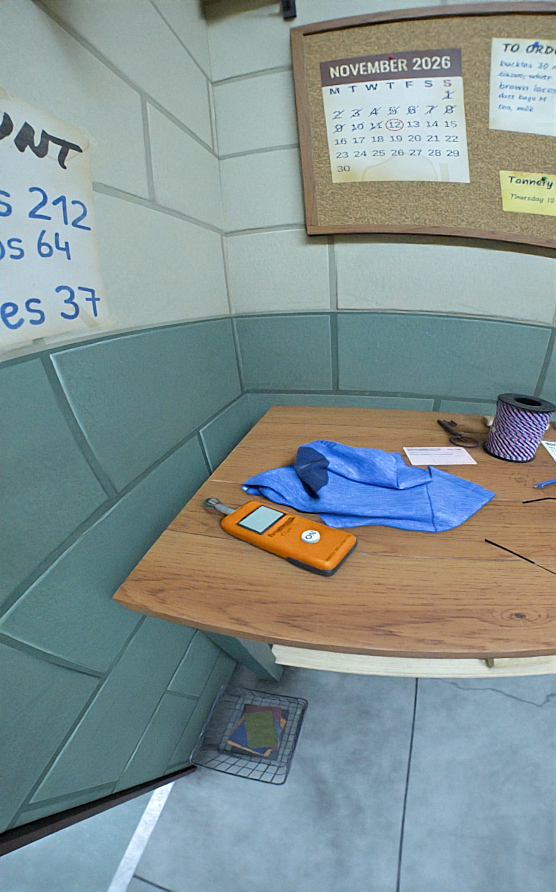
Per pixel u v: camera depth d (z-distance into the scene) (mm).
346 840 257
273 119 291
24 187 128
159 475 427
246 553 307
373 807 327
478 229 373
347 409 683
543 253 378
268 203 426
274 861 217
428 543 303
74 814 134
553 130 202
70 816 129
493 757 400
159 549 312
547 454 455
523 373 552
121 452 346
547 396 567
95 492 308
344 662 614
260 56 193
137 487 381
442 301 500
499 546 268
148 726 335
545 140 219
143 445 386
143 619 383
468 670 540
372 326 568
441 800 320
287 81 229
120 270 279
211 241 442
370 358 615
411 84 201
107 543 325
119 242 259
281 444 536
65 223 182
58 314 223
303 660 627
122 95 141
